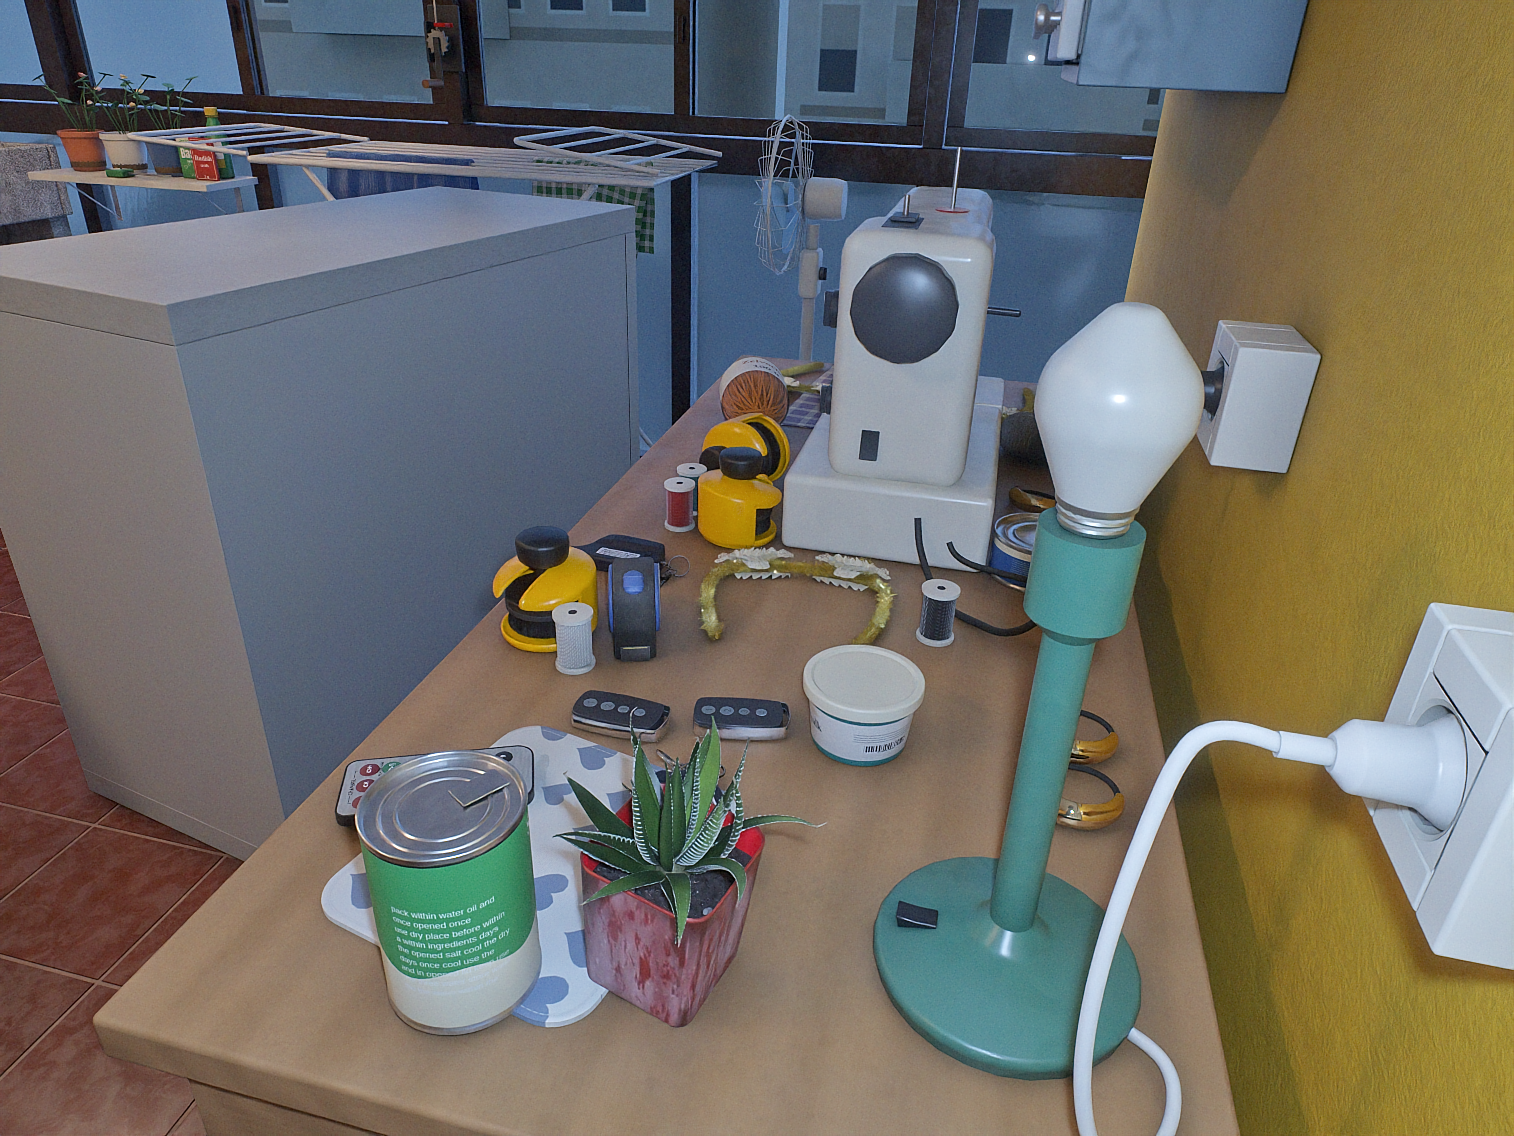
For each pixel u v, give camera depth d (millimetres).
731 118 2643
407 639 1648
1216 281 948
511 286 1691
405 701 705
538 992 487
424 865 416
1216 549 809
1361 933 456
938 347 806
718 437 1025
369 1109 444
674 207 2766
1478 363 422
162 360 1183
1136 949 526
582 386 1953
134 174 2912
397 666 1640
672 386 2999
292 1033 467
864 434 879
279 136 2957
